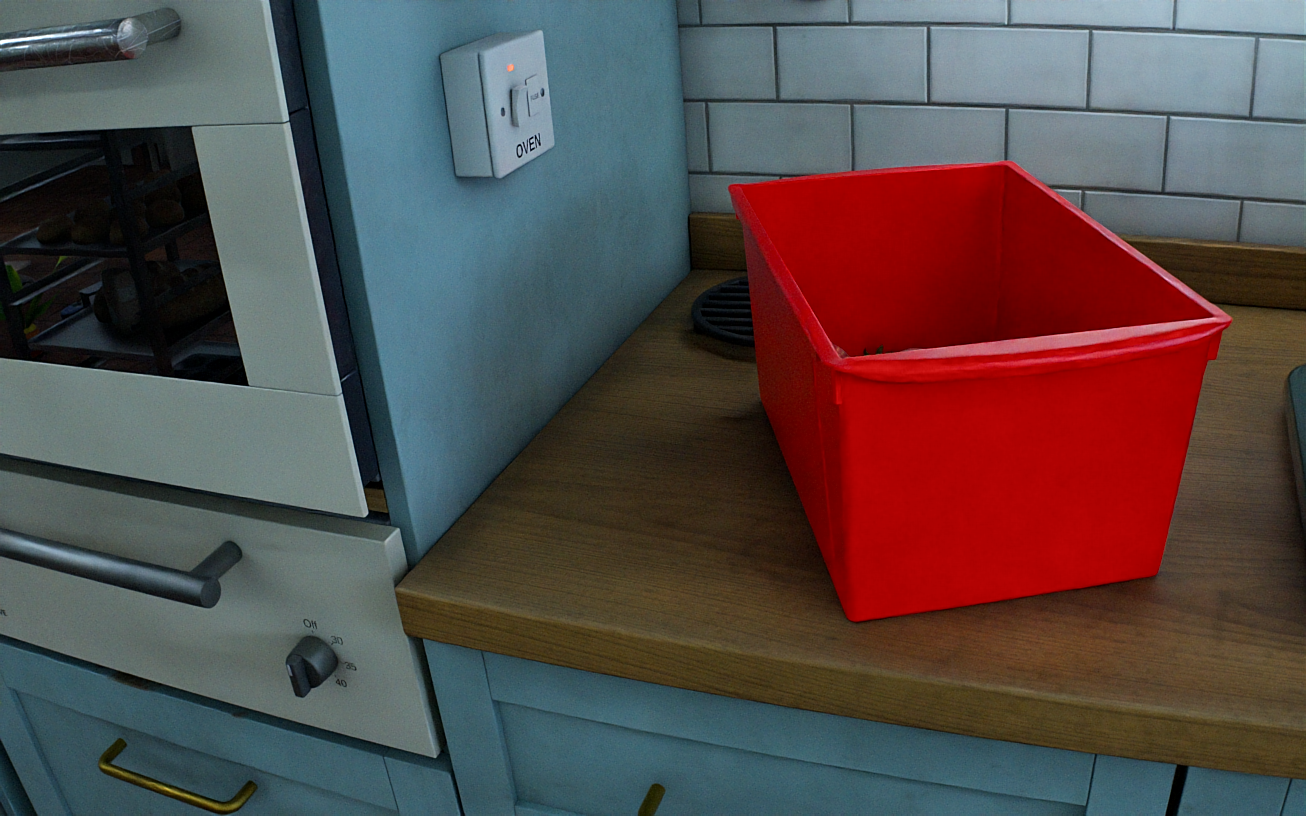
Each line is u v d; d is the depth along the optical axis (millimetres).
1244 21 969
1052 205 817
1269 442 830
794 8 1109
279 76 602
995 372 584
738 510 806
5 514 910
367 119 679
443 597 737
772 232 905
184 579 765
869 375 587
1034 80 1060
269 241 649
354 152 671
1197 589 680
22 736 1083
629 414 950
